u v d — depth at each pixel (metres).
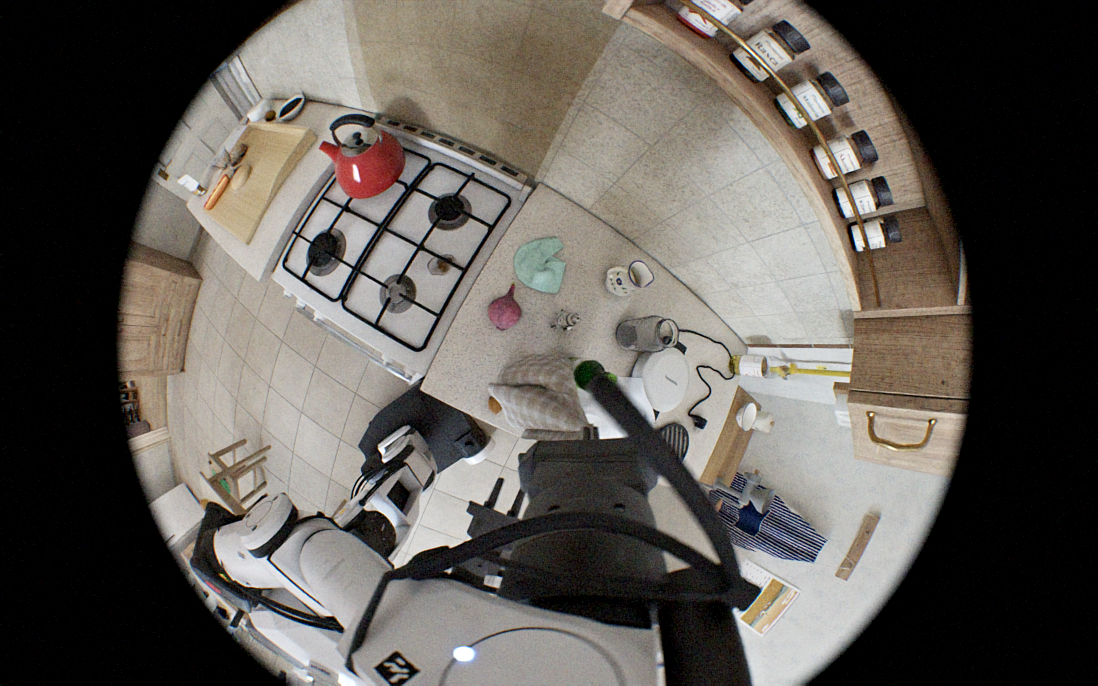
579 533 0.098
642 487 0.152
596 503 0.116
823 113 0.077
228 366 0.929
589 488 0.131
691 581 0.069
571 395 0.348
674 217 0.532
